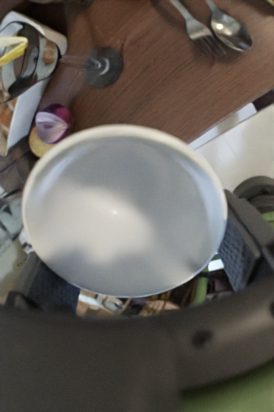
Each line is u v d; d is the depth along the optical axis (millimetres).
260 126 293
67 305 73
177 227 105
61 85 227
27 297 52
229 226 61
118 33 155
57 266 74
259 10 67
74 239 95
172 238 104
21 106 210
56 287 72
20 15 89
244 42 107
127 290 86
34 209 60
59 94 238
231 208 62
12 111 249
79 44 175
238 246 53
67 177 89
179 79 177
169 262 92
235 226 55
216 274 1747
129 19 137
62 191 88
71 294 81
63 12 134
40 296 58
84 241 102
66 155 51
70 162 77
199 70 161
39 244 66
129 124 236
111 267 98
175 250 95
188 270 79
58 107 211
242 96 160
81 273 83
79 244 97
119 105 223
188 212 97
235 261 59
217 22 107
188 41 140
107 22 145
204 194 66
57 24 151
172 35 141
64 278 75
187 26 124
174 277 83
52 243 75
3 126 257
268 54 109
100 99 226
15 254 2331
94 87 216
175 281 82
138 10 125
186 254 85
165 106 204
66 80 219
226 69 147
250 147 330
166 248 102
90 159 106
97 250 104
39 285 61
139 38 154
